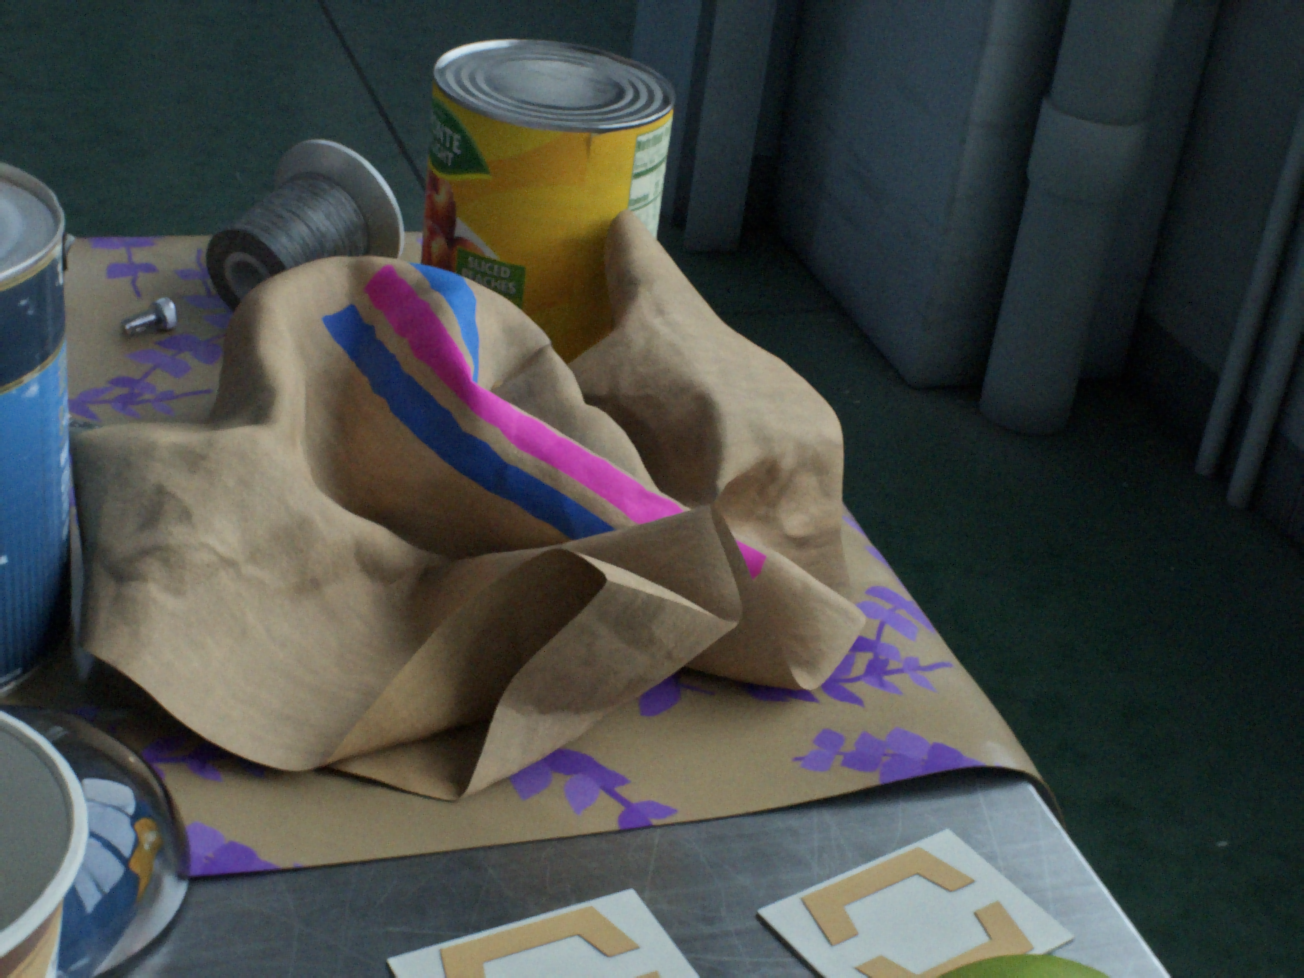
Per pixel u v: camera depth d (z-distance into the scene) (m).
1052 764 1.894
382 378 0.566
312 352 0.582
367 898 0.465
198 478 0.512
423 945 0.454
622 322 0.587
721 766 0.521
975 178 2.387
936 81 2.406
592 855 0.487
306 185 0.695
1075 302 2.375
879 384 2.523
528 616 0.507
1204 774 1.911
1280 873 1.799
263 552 0.515
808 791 0.514
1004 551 2.215
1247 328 2.325
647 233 0.618
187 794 0.485
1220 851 1.815
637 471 0.570
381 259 0.597
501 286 0.635
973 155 2.370
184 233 2.646
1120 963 0.478
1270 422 2.311
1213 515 2.342
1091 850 1.793
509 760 0.502
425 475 0.552
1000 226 2.434
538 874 0.479
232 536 0.508
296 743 0.501
